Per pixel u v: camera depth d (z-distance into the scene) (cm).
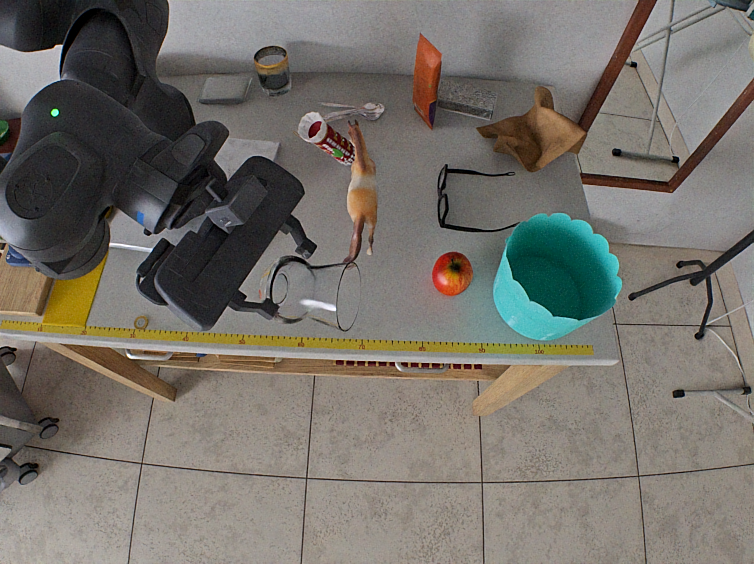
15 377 146.3
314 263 78.2
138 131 39.0
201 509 130.6
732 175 123.0
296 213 82.7
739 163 117.6
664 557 124.1
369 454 139.5
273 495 133.4
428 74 79.6
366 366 121.4
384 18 87.5
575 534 128.6
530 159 89.5
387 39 92.3
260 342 71.7
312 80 99.1
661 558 124.0
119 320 72.8
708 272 140.4
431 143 90.9
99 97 37.4
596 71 95.6
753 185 125.9
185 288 39.9
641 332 158.7
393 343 72.1
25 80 97.8
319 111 94.5
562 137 83.4
